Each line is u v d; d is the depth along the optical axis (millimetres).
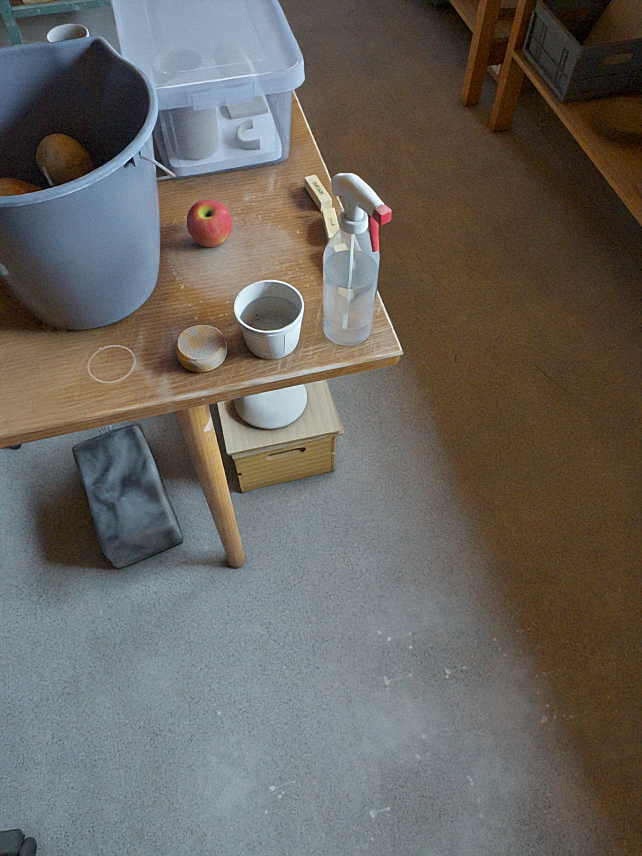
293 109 1222
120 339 927
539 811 1267
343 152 2350
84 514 1595
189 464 1670
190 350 882
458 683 1392
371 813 1264
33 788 1284
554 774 1301
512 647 1432
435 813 1265
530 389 1799
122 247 815
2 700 1370
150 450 1692
